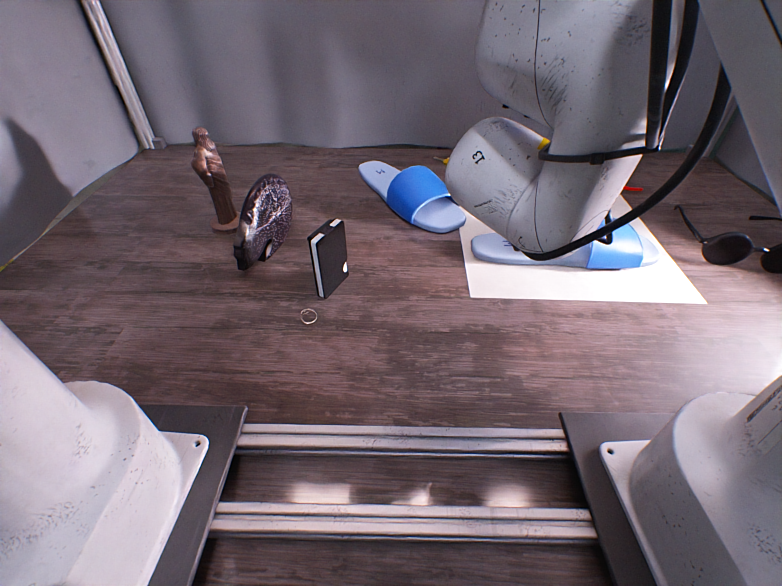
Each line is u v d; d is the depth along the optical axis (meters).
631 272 0.539
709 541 0.220
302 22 0.694
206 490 0.300
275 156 0.804
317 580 0.281
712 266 0.550
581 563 0.290
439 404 0.386
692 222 0.633
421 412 0.380
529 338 0.450
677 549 0.244
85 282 0.514
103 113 0.720
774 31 0.080
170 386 0.399
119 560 0.234
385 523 0.290
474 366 0.420
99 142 0.723
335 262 0.485
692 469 0.240
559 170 0.238
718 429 0.253
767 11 0.080
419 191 0.611
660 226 0.624
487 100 0.771
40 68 0.606
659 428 0.341
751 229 0.620
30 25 0.586
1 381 0.182
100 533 0.218
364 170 0.731
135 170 0.752
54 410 0.212
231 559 0.290
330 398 0.390
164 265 0.542
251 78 0.768
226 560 0.290
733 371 0.419
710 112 0.185
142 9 0.694
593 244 0.514
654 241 0.593
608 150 0.221
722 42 0.093
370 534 0.287
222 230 0.592
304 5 0.677
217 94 0.781
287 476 0.334
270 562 0.289
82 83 0.675
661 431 0.284
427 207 0.635
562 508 0.299
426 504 0.319
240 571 0.285
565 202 0.247
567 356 0.431
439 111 0.798
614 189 0.254
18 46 0.572
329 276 0.482
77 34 0.656
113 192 0.689
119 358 0.424
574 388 0.401
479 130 0.293
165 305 0.484
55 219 1.046
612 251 0.519
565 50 0.205
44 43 0.609
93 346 0.436
